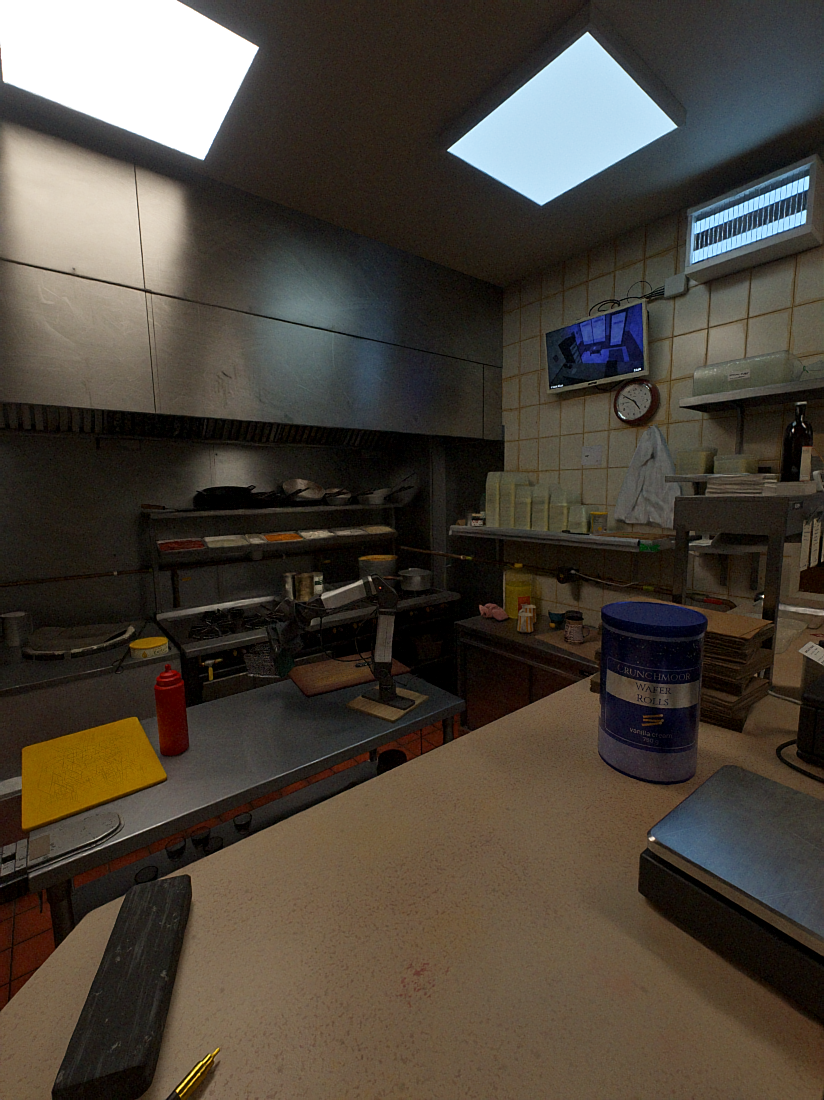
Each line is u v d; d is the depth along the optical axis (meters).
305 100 1.536
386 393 2.532
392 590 1.581
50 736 1.990
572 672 2.256
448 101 1.549
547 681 2.380
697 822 0.553
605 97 1.486
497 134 1.635
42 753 1.367
